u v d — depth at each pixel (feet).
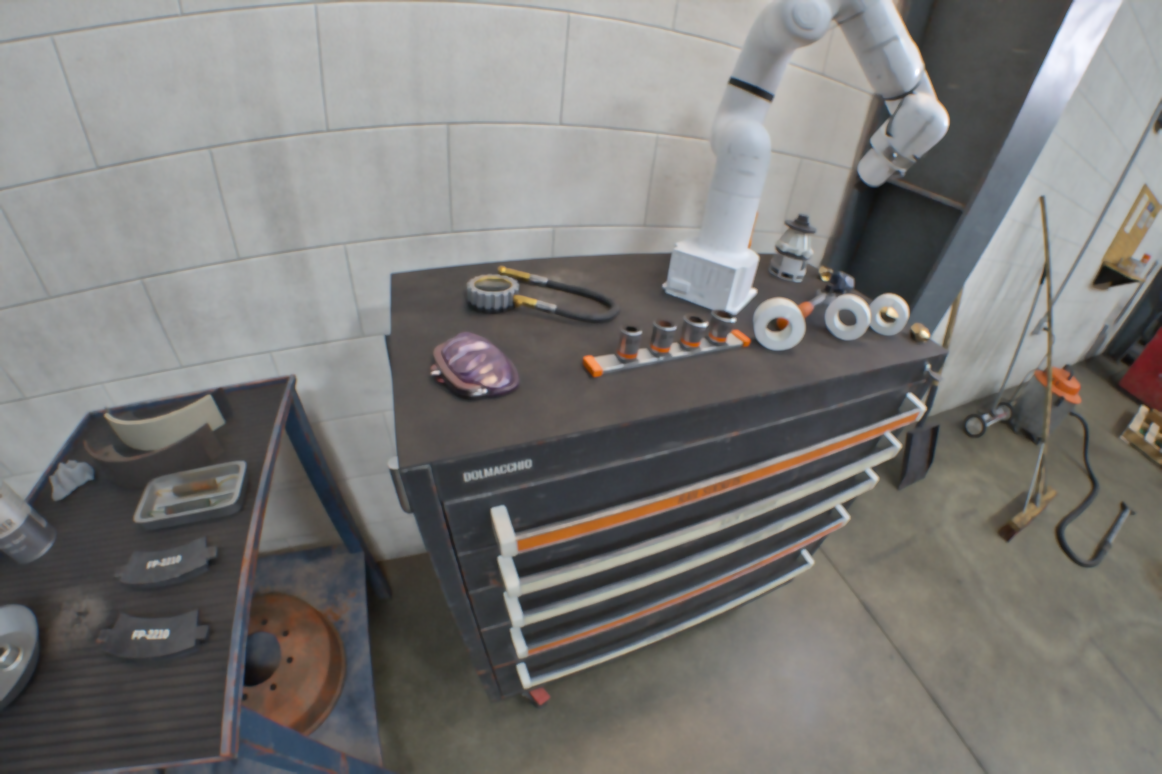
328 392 2.851
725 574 2.482
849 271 3.816
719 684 3.605
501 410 1.387
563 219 2.736
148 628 1.079
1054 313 7.514
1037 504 5.250
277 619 2.458
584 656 2.846
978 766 2.839
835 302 2.031
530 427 1.339
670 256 2.749
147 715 0.910
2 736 0.696
